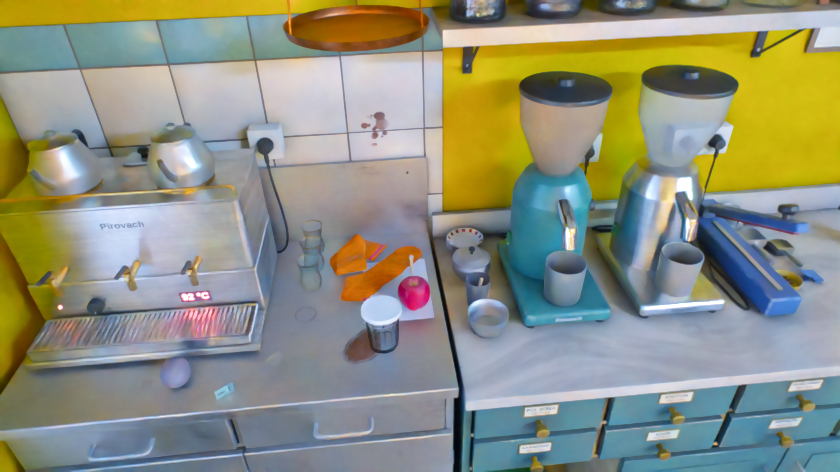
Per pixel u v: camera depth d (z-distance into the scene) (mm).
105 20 1260
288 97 1396
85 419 1129
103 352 1221
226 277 1282
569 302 1323
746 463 1435
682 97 1181
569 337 1313
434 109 1451
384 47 1059
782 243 1582
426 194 1578
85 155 1179
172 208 1169
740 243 1497
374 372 1212
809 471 1487
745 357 1250
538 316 1313
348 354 1257
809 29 1431
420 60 1376
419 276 1359
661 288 1363
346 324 1337
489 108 1467
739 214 1443
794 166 1663
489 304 1360
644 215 1364
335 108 1424
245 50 1323
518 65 1410
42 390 1193
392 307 1221
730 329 1322
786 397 1298
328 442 1276
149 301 1299
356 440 1278
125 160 1309
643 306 1333
